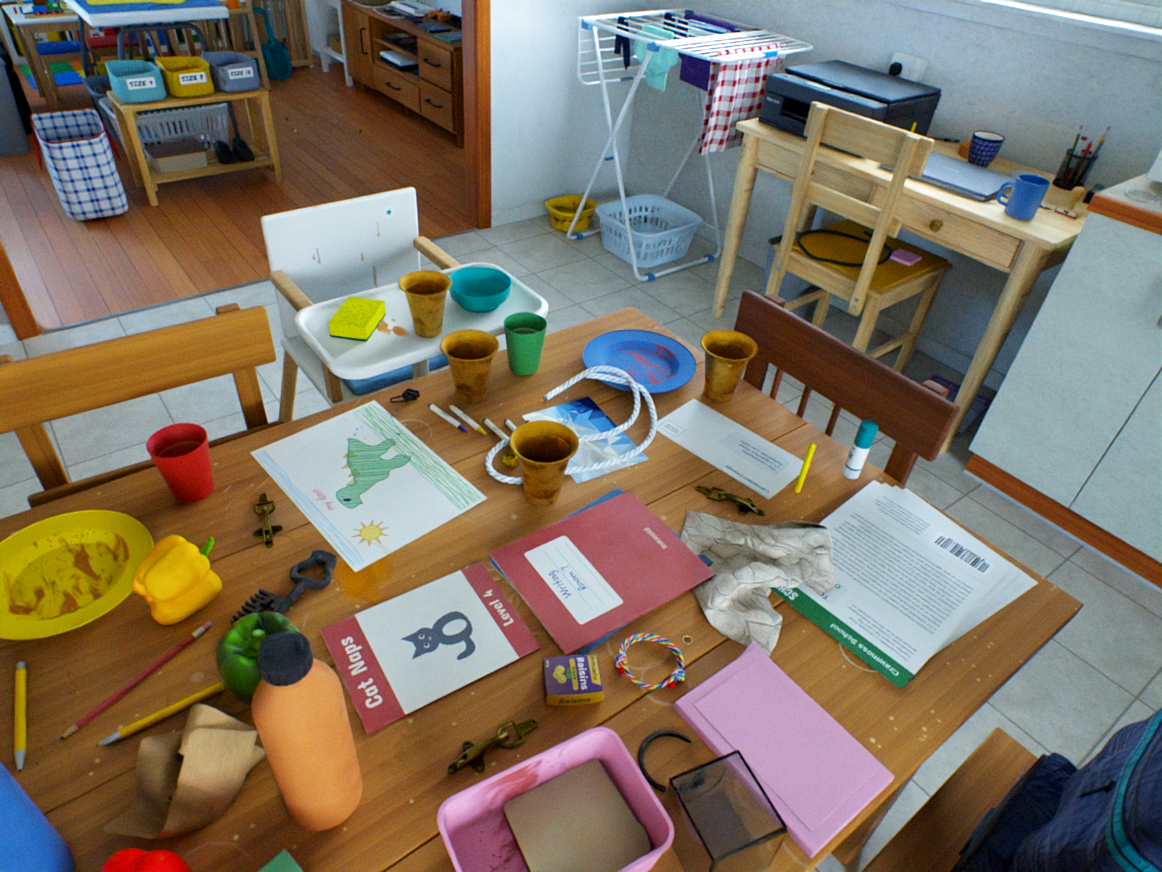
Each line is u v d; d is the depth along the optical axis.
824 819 0.728
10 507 2.017
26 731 0.767
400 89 4.620
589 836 0.700
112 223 3.388
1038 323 1.959
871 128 2.117
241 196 3.698
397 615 0.899
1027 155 2.383
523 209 3.633
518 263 3.295
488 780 0.693
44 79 4.371
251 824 0.709
